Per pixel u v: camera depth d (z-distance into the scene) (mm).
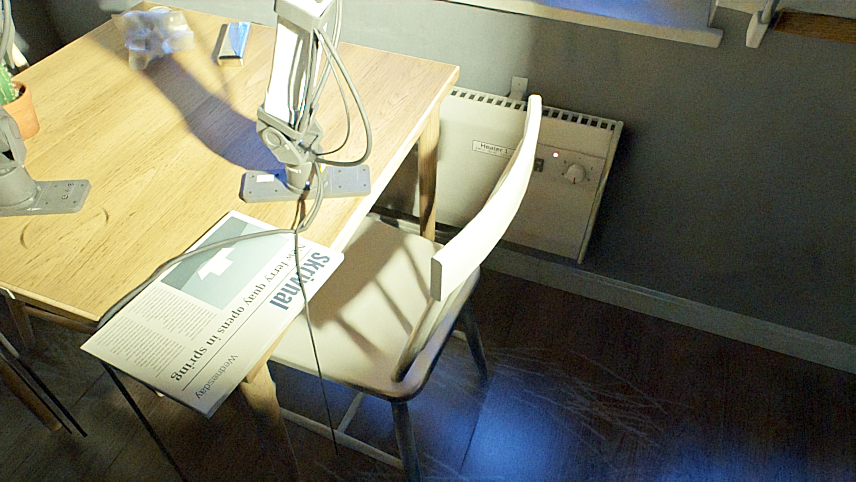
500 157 1441
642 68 1269
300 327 1131
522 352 1646
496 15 1305
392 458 1246
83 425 1479
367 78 1207
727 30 1160
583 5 1224
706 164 1367
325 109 1128
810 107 1203
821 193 1317
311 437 1465
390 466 1418
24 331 1559
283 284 816
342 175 978
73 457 1423
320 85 838
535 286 1810
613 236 1606
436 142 1338
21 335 1571
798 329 1597
